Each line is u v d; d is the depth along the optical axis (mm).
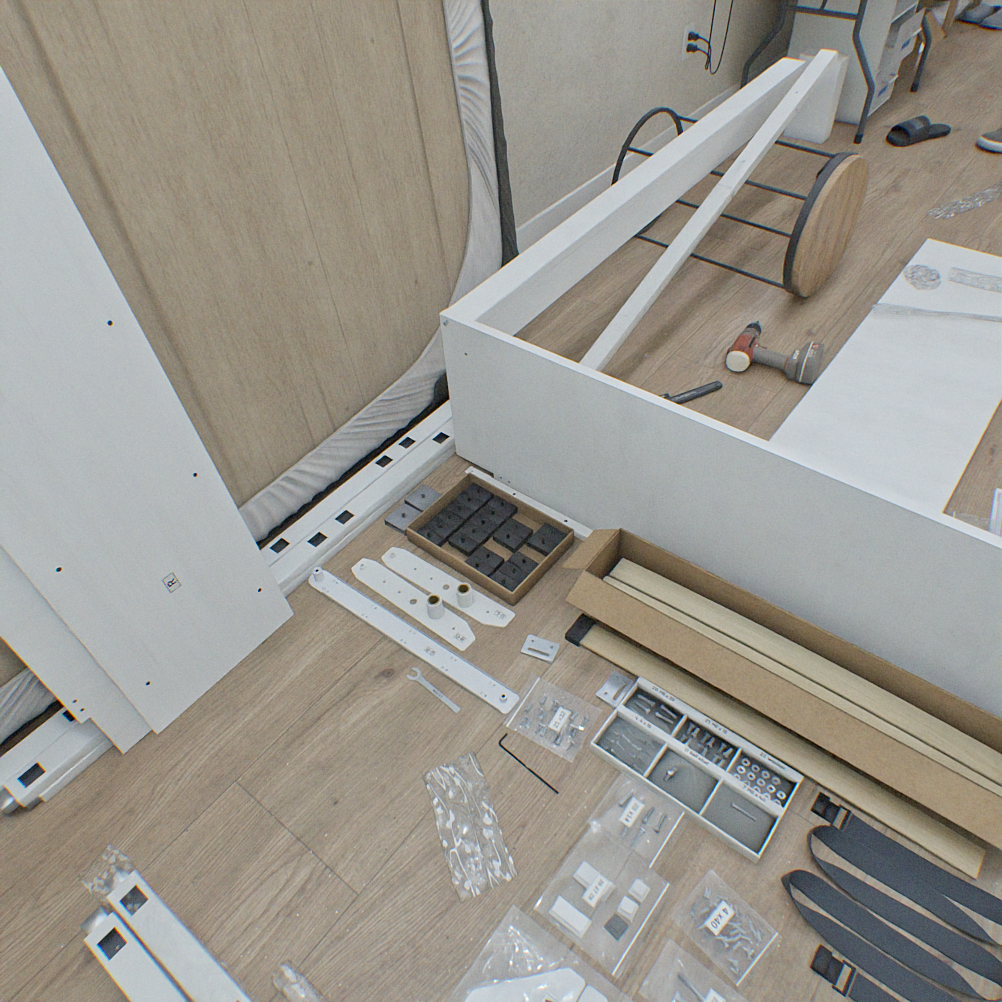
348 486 1767
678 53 2823
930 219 2615
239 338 1441
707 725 1354
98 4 1077
